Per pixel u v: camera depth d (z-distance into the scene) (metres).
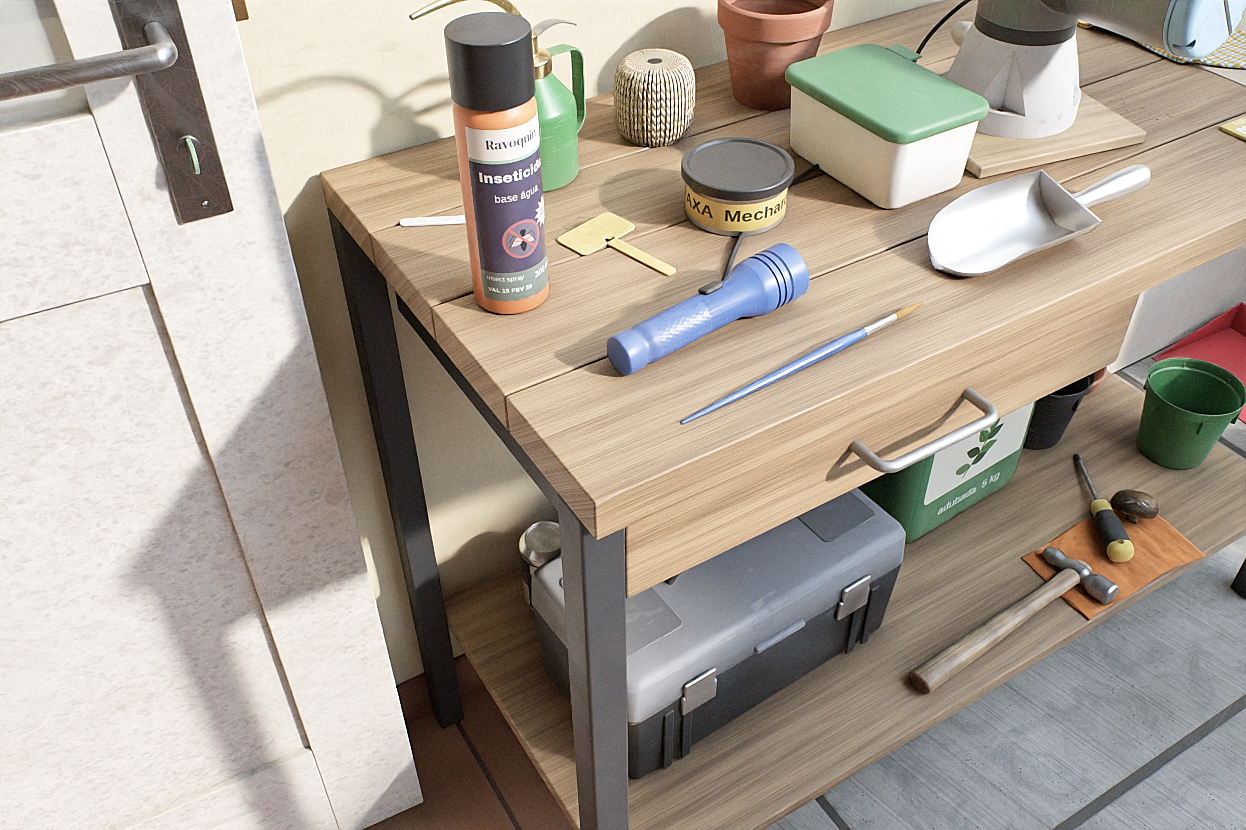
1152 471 1.609
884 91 0.951
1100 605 1.423
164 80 0.779
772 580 1.229
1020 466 1.620
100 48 0.753
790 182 0.918
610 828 0.999
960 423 0.943
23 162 0.773
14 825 1.153
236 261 0.890
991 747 1.523
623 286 0.874
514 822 1.448
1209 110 1.093
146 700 1.137
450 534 1.402
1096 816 1.445
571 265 0.898
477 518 1.411
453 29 0.728
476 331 0.832
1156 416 1.575
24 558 0.971
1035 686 1.597
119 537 1.004
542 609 1.251
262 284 0.912
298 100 0.982
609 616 0.809
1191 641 1.654
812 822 1.442
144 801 1.224
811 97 0.976
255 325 0.932
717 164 0.932
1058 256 0.900
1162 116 1.084
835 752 1.268
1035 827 1.435
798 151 1.024
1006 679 1.358
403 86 1.027
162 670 1.123
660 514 0.789
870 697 1.323
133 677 1.110
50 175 0.786
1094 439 1.662
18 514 0.943
